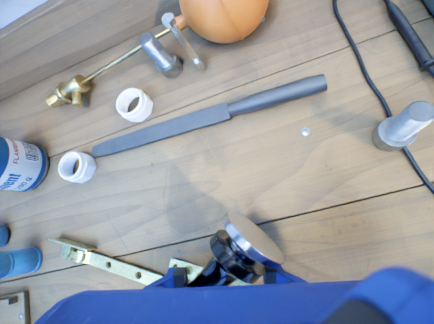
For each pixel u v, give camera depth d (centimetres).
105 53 37.5
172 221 28.0
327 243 23.0
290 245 23.9
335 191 23.8
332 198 23.7
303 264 23.2
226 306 13.3
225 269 17.7
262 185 26.0
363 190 23.1
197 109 30.4
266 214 25.2
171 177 29.3
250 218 25.6
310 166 25.0
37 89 40.4
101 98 35.6
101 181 32.2
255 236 18.8
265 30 30.1
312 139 25.5
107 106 34.9
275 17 30.1
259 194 25.9
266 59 29.1
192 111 30.5
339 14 27.7
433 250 20.6
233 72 30.1
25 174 32.6
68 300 14.0
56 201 33.8
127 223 29.7
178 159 29.6
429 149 22.3
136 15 33.1
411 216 21.5
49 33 32.5
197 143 29.3
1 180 30.5
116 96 34.8
